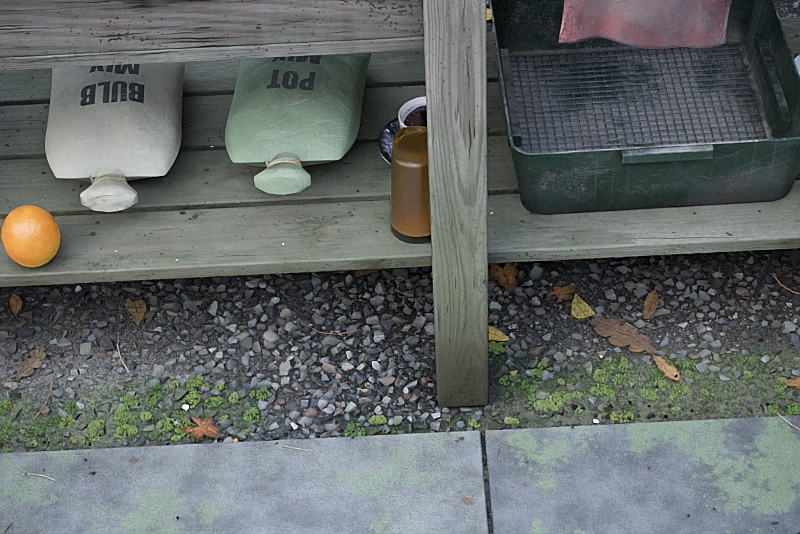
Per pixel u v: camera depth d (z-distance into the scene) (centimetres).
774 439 237.4
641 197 236.8
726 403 242.9
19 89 263.9
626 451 236.9
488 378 240.7
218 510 232.2
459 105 208.4
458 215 220.1
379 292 261.8
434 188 217.0
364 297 261.1
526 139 250.1
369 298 261.1
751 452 235.9
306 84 245.3
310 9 209.2
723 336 252.6
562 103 255.7
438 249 223.9
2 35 210.4
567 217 238.6
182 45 212.2
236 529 229.8
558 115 253.3
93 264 235.4
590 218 238.2
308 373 251.0
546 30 262.8
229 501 233.2
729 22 263.2
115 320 259.6
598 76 259.5
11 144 254.5
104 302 262.7
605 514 229.3
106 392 249.3
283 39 212.0
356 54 257.3
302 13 209.6
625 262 264.3
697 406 243.0
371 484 234.4
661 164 231.8
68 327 259.1
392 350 253.5
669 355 249.9
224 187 245.8
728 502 230.0
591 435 239.2
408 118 247.2
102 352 254.9
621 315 256.6
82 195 234.2
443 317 232.2
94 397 248.7
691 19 193.6
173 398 248.1
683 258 264.7
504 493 232.5
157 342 256.2
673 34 194.5
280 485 234.8
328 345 254.2
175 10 208.7
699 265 263.2
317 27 211.0
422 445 239.0
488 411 243.9
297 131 239.2
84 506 233.5
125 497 234.3
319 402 245.9
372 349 253.1
